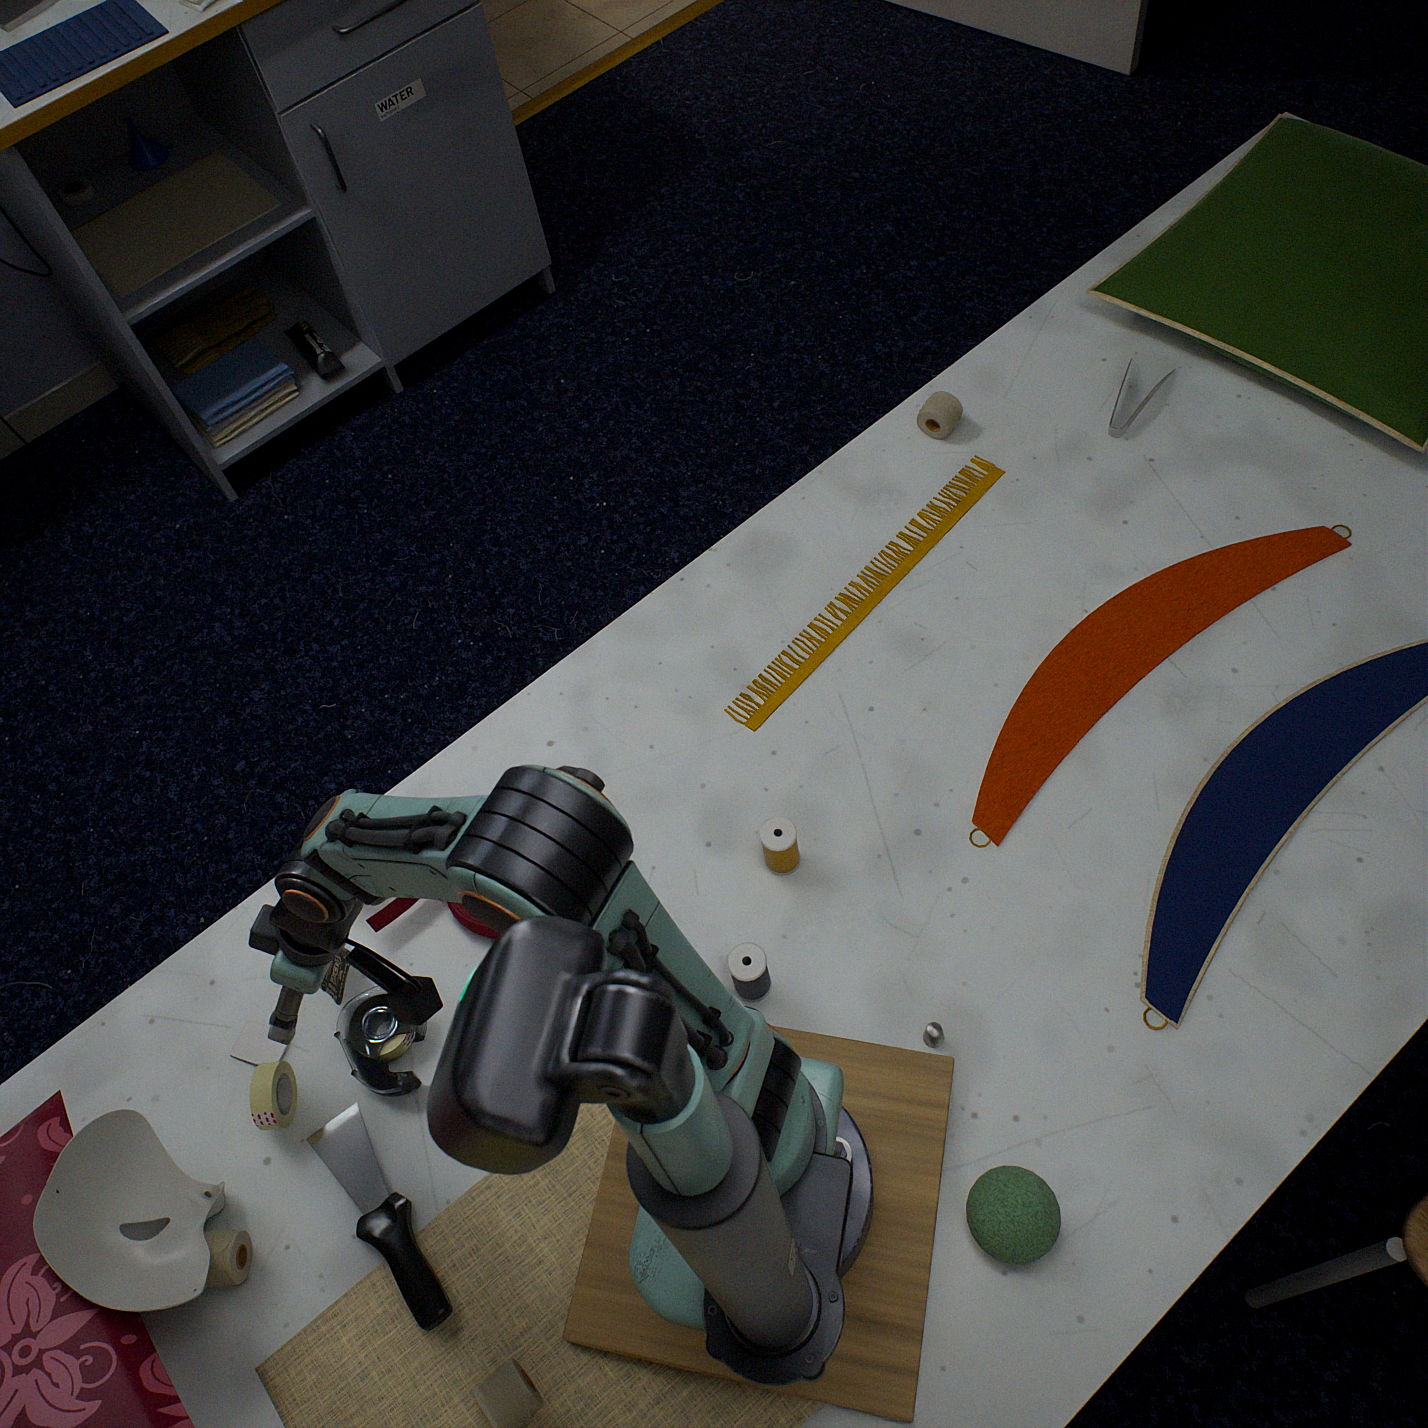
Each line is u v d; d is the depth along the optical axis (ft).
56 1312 3.246
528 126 10.643
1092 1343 3.173
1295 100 9.628
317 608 8.105
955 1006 3.667
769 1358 2.629
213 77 7.786
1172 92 9.857
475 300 8.957
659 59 10.939
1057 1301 3.232
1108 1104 3.473
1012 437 4.796
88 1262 3.311
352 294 8.372
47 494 8.964
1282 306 4.580
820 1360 2.616
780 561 4.612
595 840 1.827
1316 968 3.601
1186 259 4.803
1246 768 3.936
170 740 7.688
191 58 7.901
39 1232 3.262
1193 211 4.999
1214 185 5.156
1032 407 4.864
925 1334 3.228
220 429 8.488
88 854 7.323
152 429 9.196
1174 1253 3.259
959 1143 3.465
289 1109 3.696
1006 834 3.934
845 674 4.319
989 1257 3.305
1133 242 5.286
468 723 7.493
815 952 3.805
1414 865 3.727
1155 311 4.810
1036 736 4.082
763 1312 2.221
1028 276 8.951
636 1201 3.431
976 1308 3.246
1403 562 4.290
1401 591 4.230
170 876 7.180
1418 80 9.580
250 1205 3.605
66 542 8.689
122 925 7.049
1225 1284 5.466
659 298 9.294
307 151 7.490
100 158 8.390
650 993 1.236
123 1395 3.151
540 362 9.081
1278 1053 3.491
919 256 9.199
